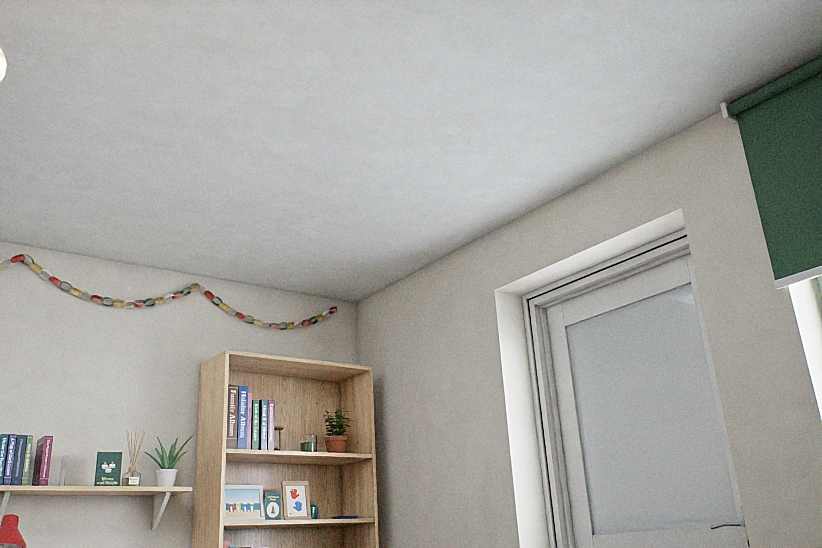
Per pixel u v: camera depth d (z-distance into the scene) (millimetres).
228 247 3481
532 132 2668
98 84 2272
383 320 4074
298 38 2122
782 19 2158
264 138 2609
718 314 2476
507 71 2321
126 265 3589
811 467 2157
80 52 2128
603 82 2404
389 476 3786
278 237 3405
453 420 3462
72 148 2603
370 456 3692
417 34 2134
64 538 3066
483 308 3428
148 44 2112
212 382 3470
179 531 3344
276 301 4020
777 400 2269
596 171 2971
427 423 3613
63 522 3082
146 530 3263
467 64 2277
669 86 2445
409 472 3660
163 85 2294
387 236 3461
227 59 2193
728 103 2559
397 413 3824
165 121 2478
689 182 2654
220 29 2069
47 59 2149
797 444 2200
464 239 3542
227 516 3268
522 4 2040
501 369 3263
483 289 3451
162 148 2635
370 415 3772
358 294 4195
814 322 2328
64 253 3433
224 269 3735
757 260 2398
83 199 2960
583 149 2801
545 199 3184
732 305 2441
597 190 2995
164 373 3532
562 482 3159
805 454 2177
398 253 3661
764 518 2240
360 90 2373
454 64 2273
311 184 2945
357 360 4211
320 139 2635
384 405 3929
